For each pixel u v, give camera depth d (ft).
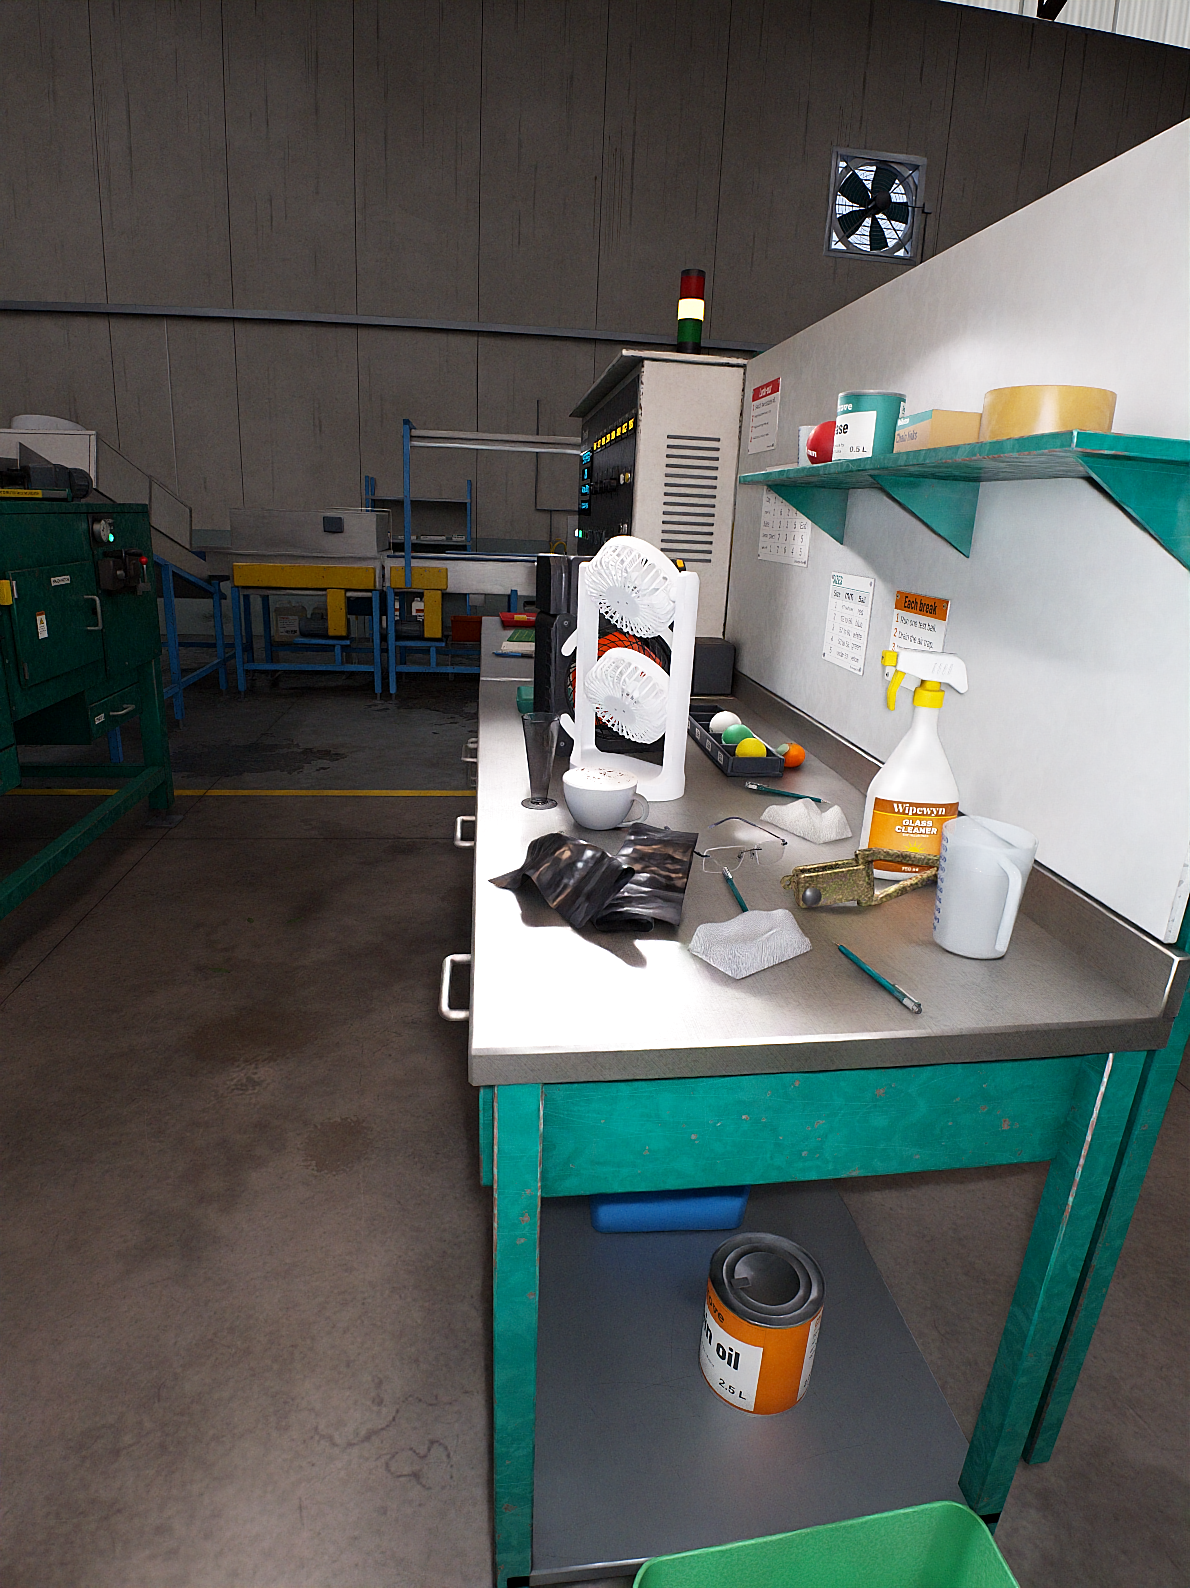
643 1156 2.490
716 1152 2.520
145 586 10.300
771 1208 4.578
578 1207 4.533
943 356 3.614
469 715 18.710
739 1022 2.329
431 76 24.618
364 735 16.693
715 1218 4.379
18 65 23.145
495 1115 2.265
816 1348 3.770
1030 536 3.042
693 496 6.826
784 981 2.550
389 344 26.705
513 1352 2.526
